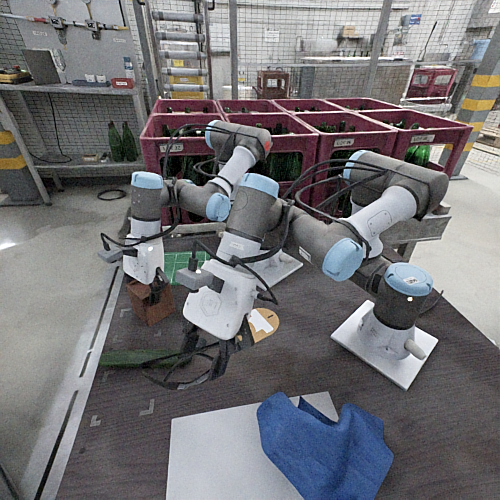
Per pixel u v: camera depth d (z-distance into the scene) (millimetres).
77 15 2299
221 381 643
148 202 629
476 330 782
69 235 2298
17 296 1751
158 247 674
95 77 2513
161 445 544
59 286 1824
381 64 2911
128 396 615
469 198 3023
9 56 2433
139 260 676
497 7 6082
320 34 5935
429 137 1125
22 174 2598
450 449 555
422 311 831
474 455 550
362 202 587
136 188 617
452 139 1150
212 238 1120
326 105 1614
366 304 831
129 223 2473
